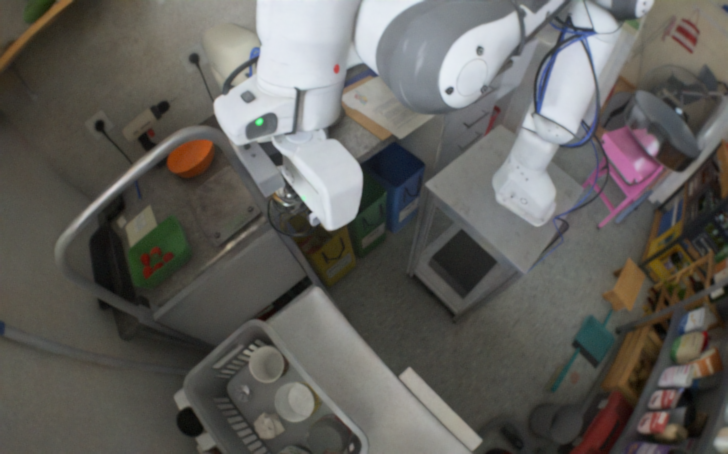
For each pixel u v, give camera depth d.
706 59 1.229
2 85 0.289
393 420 0.481
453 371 1.235
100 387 0.373
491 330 1.316
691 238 0.926
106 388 0.389
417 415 0.482
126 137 0.686
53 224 0.493
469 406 1.137
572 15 0.341
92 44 0.480
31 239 0.377
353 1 0.188
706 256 0.779
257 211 0.697
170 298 0.615
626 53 1.184
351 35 0.219
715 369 0.403
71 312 0.421
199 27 0.704
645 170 0.912
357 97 0.920
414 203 1.526
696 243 0.899
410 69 0.174
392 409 0.493
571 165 1.819
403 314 1.405
